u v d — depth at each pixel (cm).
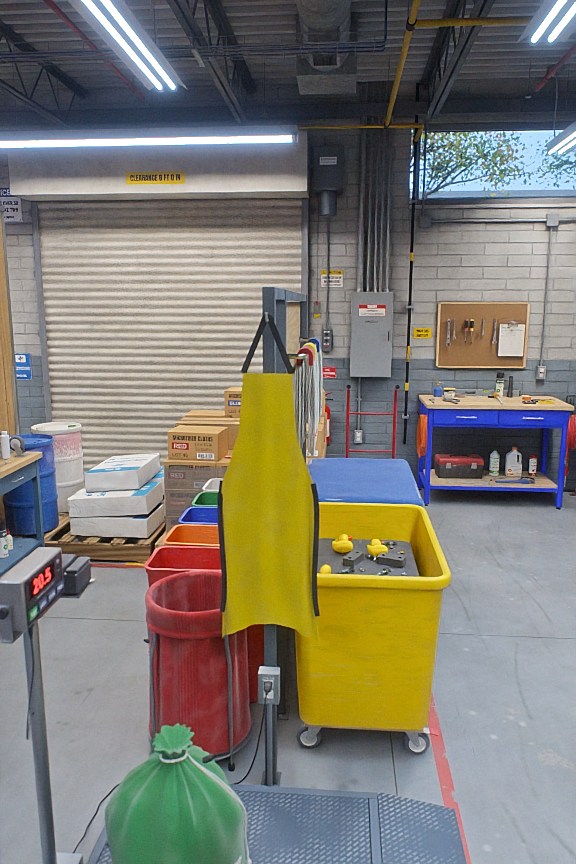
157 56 342.4
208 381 624.0
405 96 565.6
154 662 247.9
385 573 274.9
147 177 553.6
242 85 573.7
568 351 595.2
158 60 347.1
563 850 212.9
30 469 419.7
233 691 246.3
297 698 294.9
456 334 598.1
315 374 279.5
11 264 621.8
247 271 600.0
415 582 232.1
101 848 207.5
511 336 591.3
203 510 363.0
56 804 232.2
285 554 219.6
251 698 290.6
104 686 304.0
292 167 542.5
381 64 520.2
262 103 575.9
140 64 341.7
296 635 247.2
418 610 237.0
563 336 593.3
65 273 614.6
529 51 495.8
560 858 209.8
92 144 515.2
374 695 246.9
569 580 421.2
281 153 541.1
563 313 589.5
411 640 240.1
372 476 373.3
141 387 630.5
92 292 616.7
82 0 269.3
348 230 590.7
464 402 566.1
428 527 285.9
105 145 515.9
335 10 347.1
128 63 344.4
